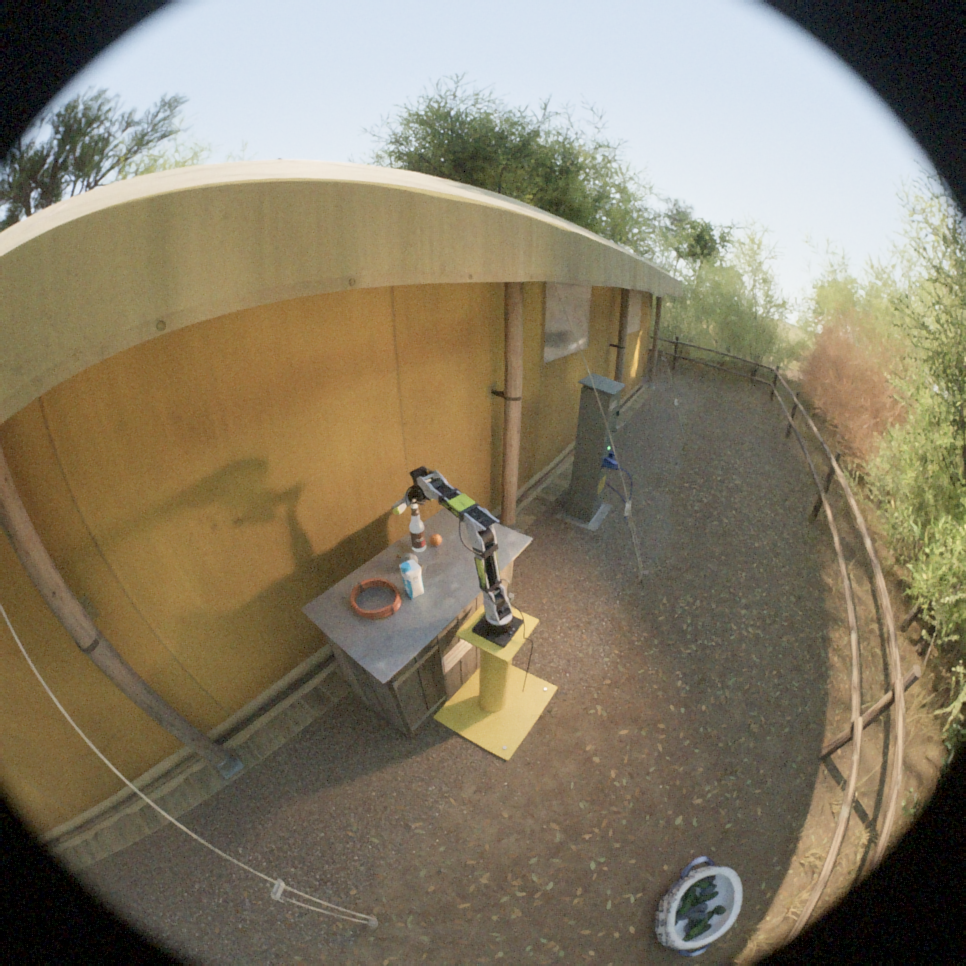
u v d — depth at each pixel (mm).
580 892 717
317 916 559
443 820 1103
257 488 1306
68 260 254
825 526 2556
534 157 6813
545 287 2576
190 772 1052
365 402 1626
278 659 1586
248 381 1146
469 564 1491
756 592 2077
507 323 2060
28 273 182
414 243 915
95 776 580
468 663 1634
